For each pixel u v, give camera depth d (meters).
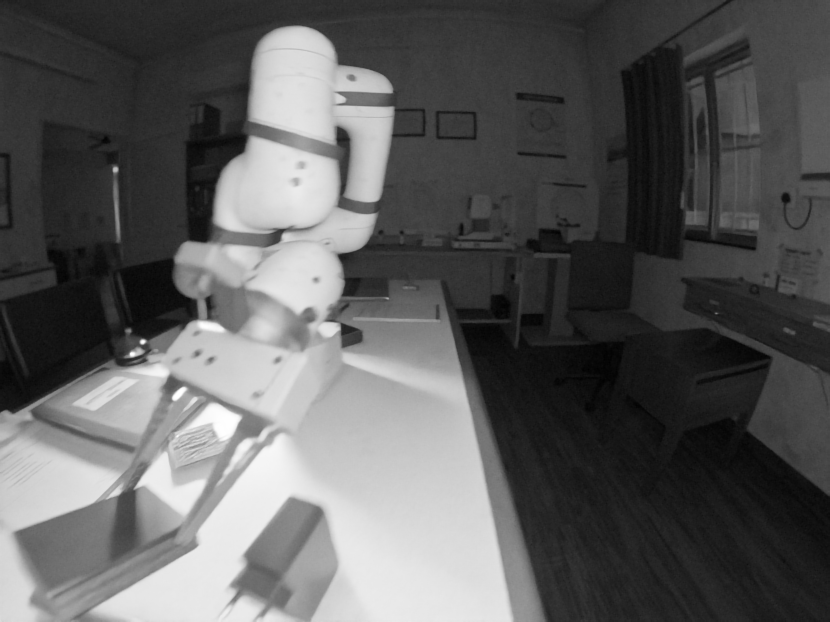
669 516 0.799
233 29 2.386
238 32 2.425
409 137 2.644
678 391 0.857
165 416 0.204
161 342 0.615
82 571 0.084
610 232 2.418
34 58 1.299
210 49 2.463
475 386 0.492
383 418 0.408
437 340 0.682
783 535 0.537
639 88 1.617
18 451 0.216
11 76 1.190
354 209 0.444
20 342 0.547
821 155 0.609
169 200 2.698
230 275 0.201
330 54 0.250
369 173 0.413
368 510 0.257
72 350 0.732
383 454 0.337
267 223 0.278
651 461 1.101
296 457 0.324
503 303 2.571
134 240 2.798
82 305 0.802
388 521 0.245
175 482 0.256
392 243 2.815
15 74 1.215
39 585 0.064
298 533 0.151
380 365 0.565
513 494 1.049
